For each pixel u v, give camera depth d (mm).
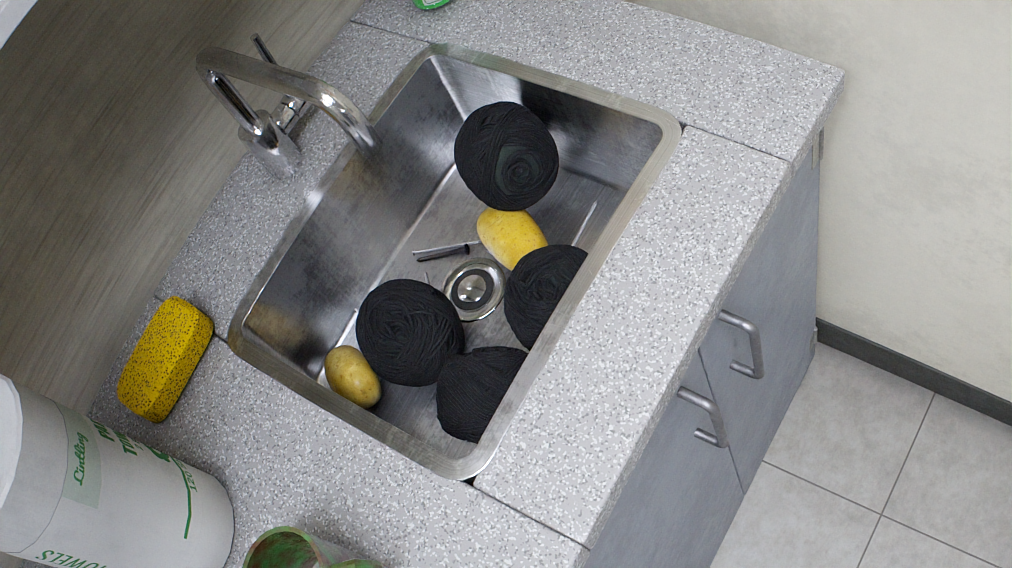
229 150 793
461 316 905
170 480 585
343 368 806
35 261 590
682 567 1229
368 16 855
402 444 694
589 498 681
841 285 1432
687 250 748
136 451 551
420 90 846
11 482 399
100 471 492
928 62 847
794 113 794
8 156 512
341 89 820
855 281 1395
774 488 1604
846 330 1592
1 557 638
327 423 701
